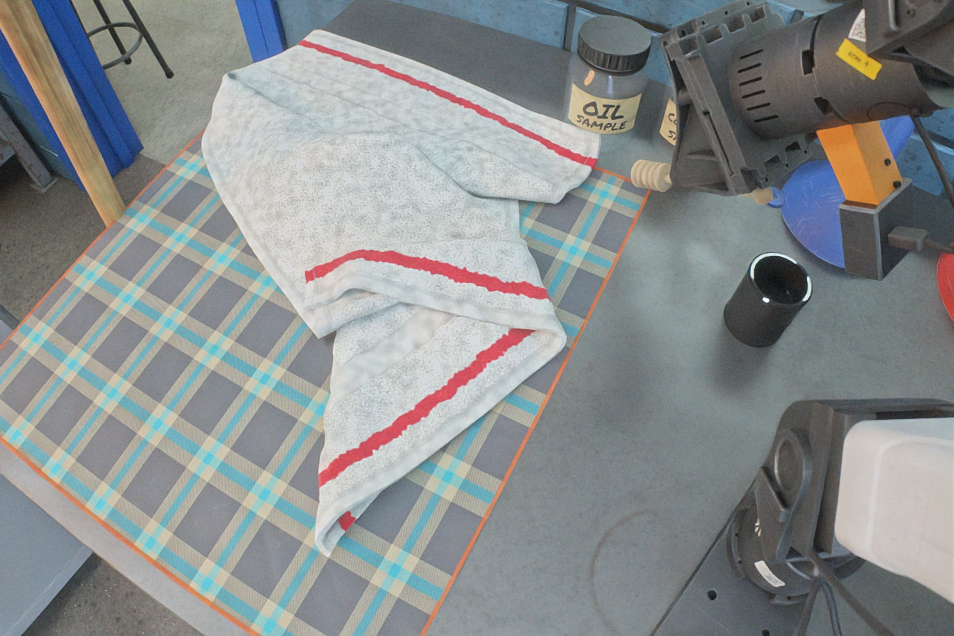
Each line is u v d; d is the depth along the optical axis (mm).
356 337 418
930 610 341
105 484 373
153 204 500
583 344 440
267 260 464
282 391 414
